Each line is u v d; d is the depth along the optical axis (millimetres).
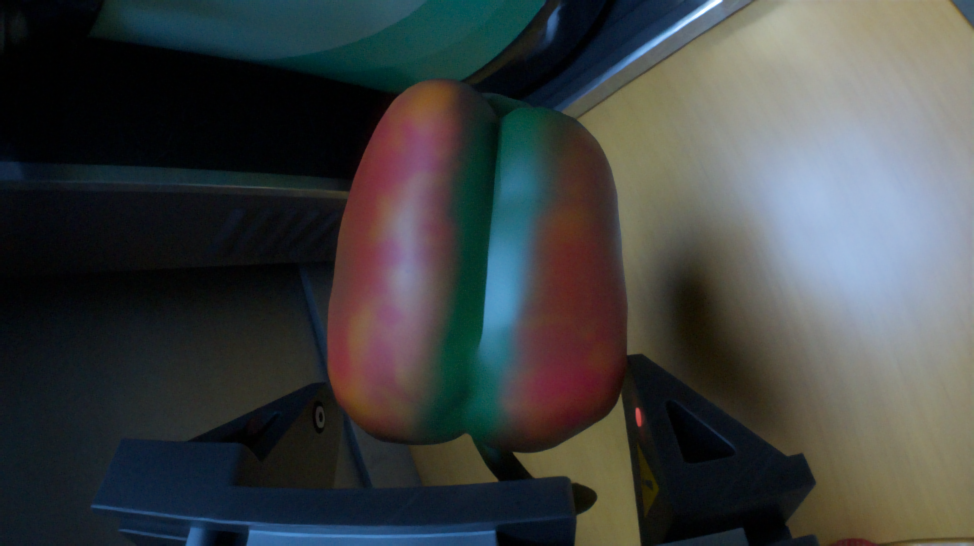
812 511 278
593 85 347
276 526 70
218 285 467
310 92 389
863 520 256
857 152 261
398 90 346
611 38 342
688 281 337
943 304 230
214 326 447
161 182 263
